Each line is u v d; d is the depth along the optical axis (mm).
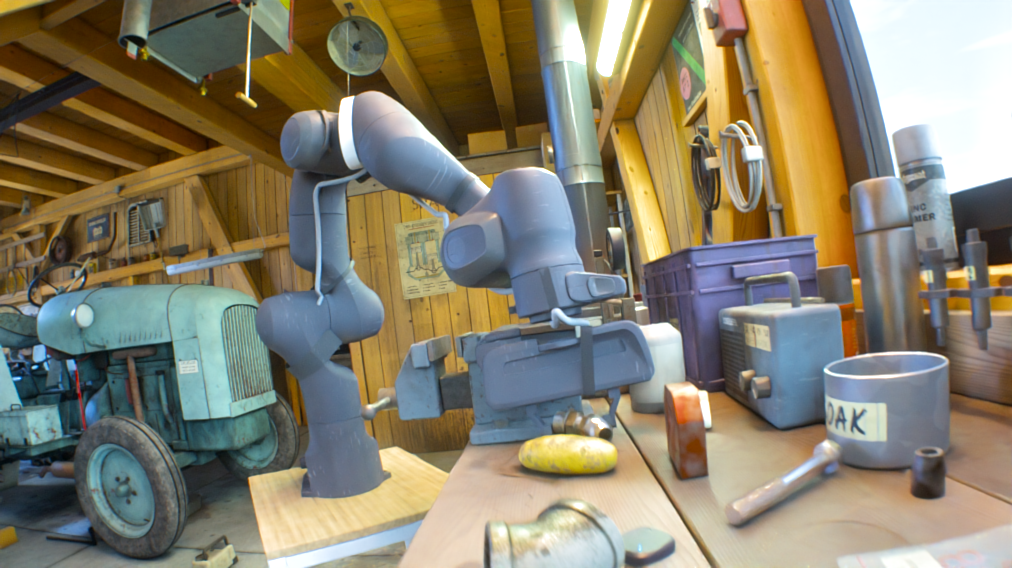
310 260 851
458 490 447
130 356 2325
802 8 858
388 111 703
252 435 2524
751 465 401
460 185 740
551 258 557
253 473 3112
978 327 358
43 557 1770
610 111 2654
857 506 281
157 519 1858
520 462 516
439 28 3041
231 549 1922
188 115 3286
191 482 3204
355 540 695
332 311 877
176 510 1883
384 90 3837
